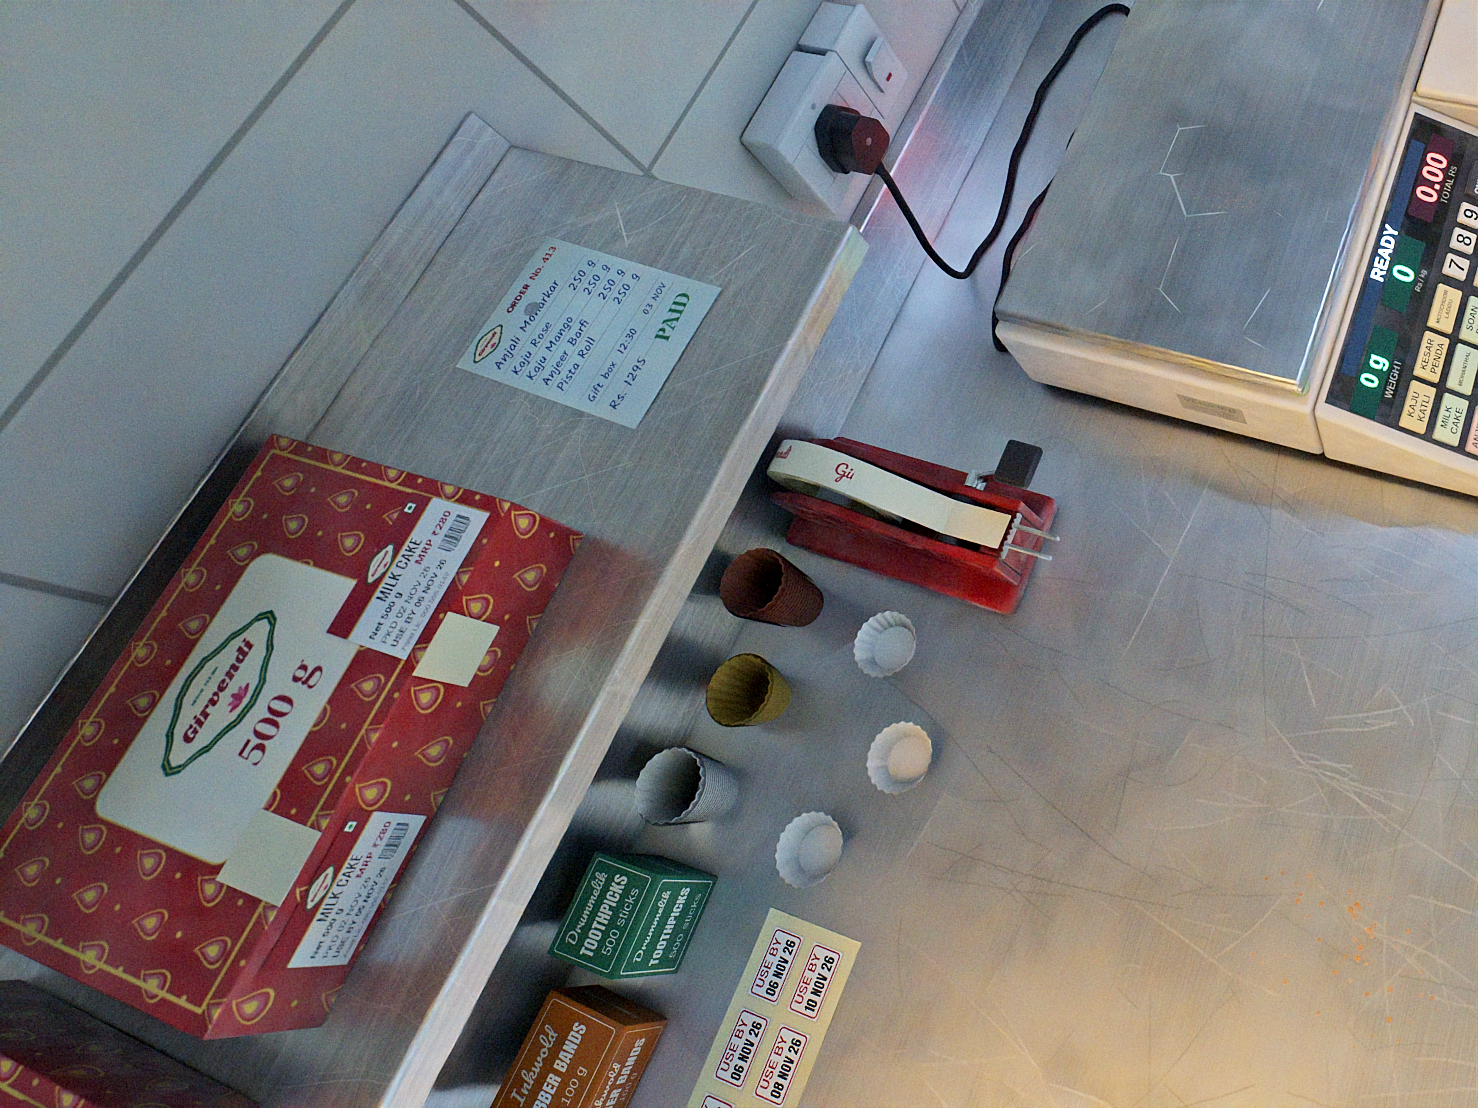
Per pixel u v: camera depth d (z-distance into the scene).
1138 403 0.900
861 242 0.580
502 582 0.474
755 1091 0.741
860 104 0.855
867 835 0.806
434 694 0.452
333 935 0.429
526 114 0.636
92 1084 0.397
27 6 0.430
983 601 0.849
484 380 0.559
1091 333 0.827
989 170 1.063
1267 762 0.791
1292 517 0.869
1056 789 0.802
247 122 0.507
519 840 0.454
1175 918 0.754
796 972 0.770
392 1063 0.422
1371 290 0.837
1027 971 0.752
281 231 0.530
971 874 0.784
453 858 0.454
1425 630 0.817
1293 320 0.808
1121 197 0.878
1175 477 0.897
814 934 0.780
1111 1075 0.719
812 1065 0.744
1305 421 0.814
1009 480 0.787
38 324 0.453
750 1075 0.746
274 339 0.537
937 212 1.028
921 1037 0.743
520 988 0.748
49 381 0.460
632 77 0.699
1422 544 0.845
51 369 0.460
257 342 0.530
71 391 0.467
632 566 0.502
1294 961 0.733
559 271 0.583
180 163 0.487
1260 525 0.869
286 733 0.437
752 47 0.789
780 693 0.835
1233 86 0.912
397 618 0.453
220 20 0.489
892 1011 0.753
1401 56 0.902
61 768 0.444
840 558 0.882
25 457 0.458
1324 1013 0.718
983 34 1.038
